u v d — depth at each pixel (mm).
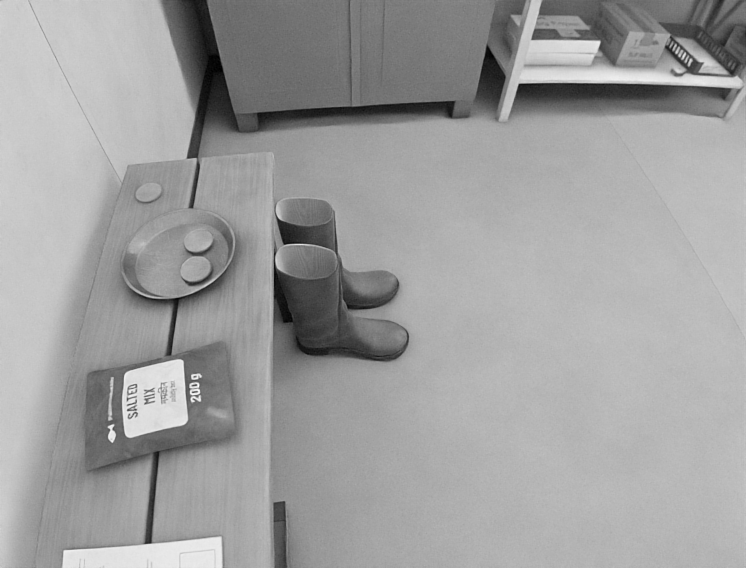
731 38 1846
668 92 1882
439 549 895
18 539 527
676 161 1603
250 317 706
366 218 1418
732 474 961
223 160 919
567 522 920
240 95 1516
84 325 695
